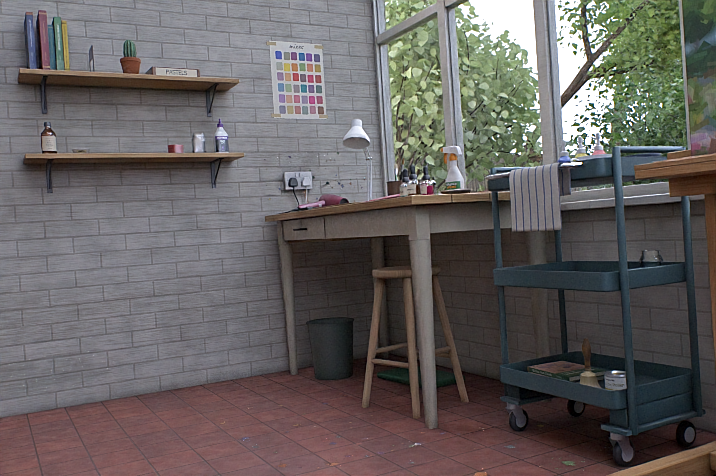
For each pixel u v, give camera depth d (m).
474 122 5.948
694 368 1.998
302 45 3.656
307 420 2.593
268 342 3.526
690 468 1.733
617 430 1.890
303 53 3.658
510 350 2.968
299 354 3.605
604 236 2.481
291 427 2.513
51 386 3.047
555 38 2.732
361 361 3.690
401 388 3.010
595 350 2.550
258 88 3.536
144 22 3.276
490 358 3.091
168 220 3.305
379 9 3.854
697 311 2.173
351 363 3.327
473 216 2.493
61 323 3.072
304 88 3.656
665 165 1.661
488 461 2.021
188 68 3.369
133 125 3.240
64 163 3.095
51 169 2.976
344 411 2.688
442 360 3.421
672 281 1.986
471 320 3.196
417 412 2.522
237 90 3.483
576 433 2.228
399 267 2.791
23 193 3.014
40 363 3.029
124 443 2.448
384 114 3.840
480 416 2.495
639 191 2.366
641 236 2.342
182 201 3.339
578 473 1.881
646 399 1.923
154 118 3.286
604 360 2.362
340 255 3.732
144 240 3.250
